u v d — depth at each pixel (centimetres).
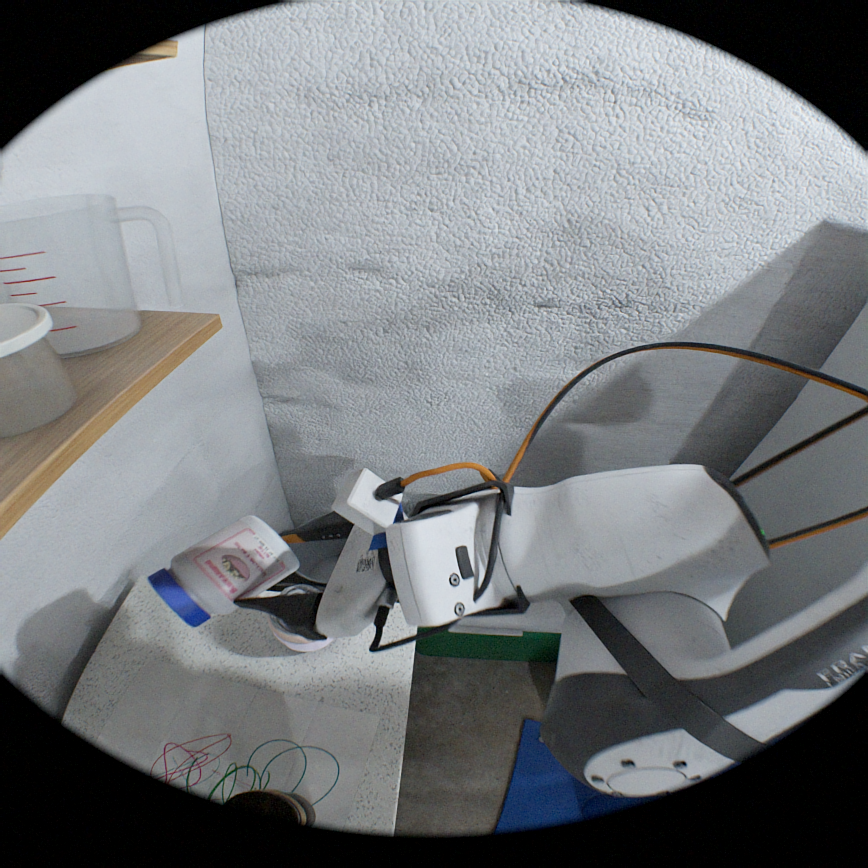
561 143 67.2
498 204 74.9
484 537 25.5
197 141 65.3
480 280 85.2
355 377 103.9
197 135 64.8
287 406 113.4
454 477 128.8
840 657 14.6
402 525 23.0
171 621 57.0
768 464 25.2
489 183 72.3
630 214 74.5
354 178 73.1
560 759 19.1
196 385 79.8
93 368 33.1
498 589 25.1
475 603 23.6
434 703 109.7
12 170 34.9
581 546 23.2
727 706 15.9
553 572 24.2
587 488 25.1
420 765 95.7
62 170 41.5
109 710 45.3
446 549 23.5
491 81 60.9
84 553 54.3
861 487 68.5
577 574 23.6
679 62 55.8
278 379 106.0
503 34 55.5
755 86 56.5
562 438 114.8
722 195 70.5
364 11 53.6
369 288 87.8
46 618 47.0
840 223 71.0
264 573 35.0
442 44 57.2
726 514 21.3
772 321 86.9
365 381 104.8
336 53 58.6
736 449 114.0
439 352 97.7
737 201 71.2
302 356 100.5
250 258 84.4
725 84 57.2
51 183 40.6
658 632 21.8
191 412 79.2
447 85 61.7
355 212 77.1
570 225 76.8
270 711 48.3
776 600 82.8
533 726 104.4
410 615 21.8
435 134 67.2
